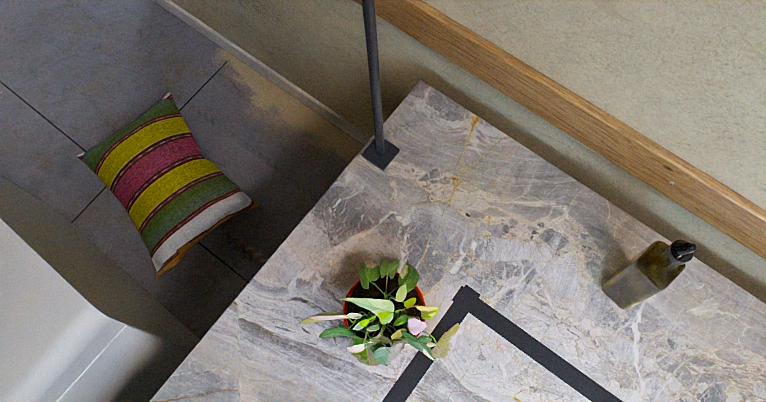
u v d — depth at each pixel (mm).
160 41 2443
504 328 1214
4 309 1185
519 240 1277
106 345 1262
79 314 1179
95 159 2149
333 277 1257
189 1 2275
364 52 1679
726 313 1216
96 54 2428
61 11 2506
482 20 1223
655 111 1106
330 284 1252
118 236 2156
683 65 975
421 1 1299
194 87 2364
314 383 1184
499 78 1309
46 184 2232
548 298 1234
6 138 2303
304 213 2174
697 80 981
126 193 2098
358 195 1319
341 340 1212
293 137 2279
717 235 1289
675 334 1203
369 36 930
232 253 2127
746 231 1174
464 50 1310
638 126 1172
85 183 2231
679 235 1386
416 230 1289
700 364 1182
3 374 1141
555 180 1323
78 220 2180
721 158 1091
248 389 1182
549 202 1306
